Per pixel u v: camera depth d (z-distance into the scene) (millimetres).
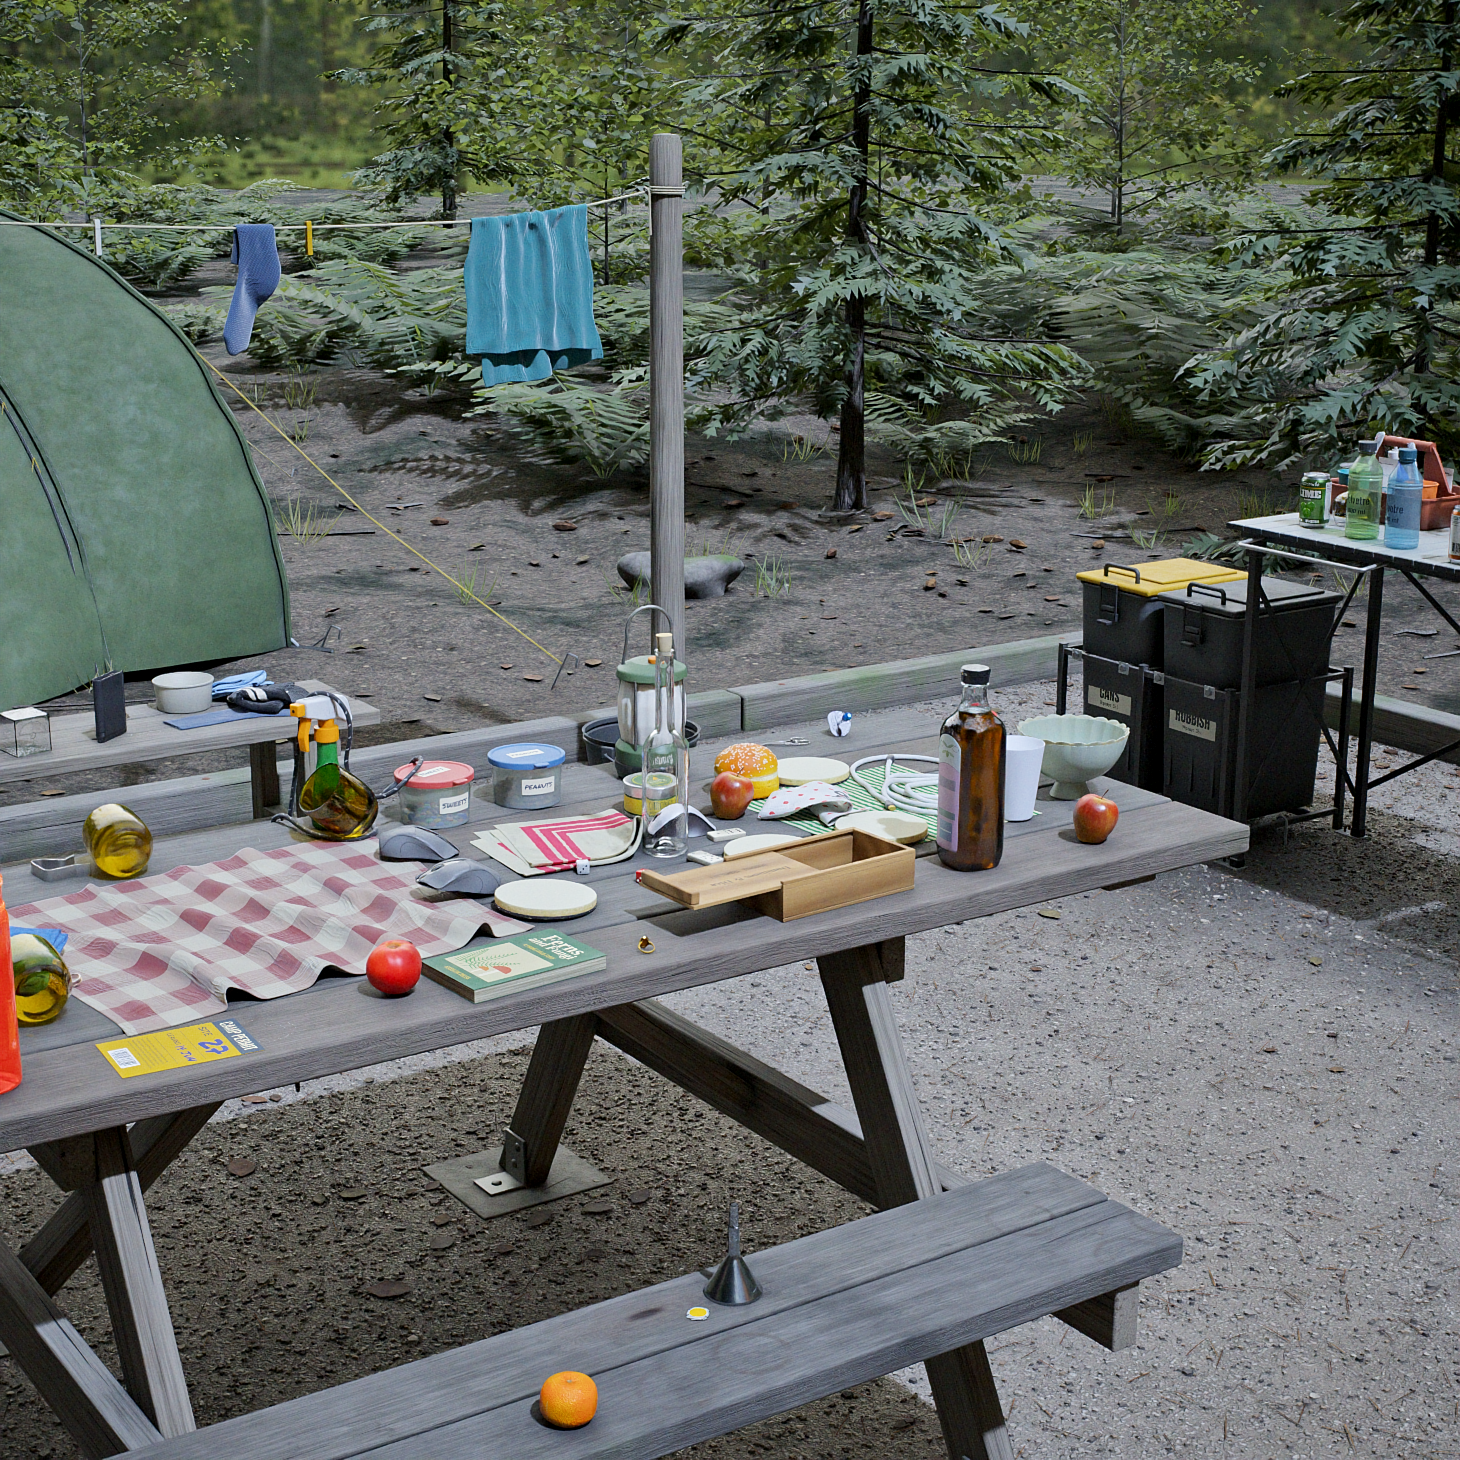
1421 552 4875
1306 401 8630
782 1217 3716
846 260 8925
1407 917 5077
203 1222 3693
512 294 5418
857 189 9268
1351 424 8880
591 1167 3882
